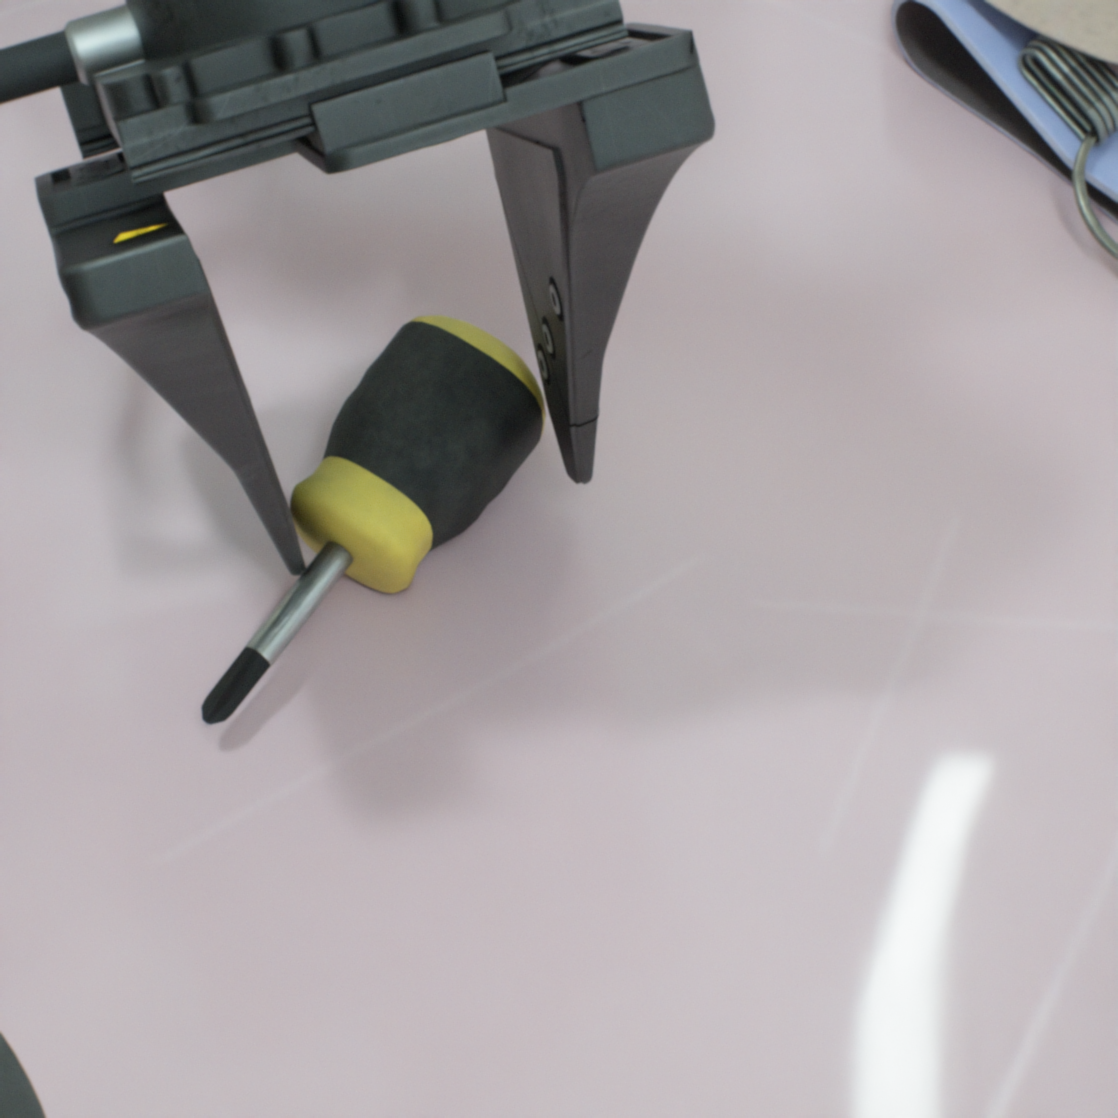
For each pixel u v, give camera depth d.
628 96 0.452
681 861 0.528
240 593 0.565
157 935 0.520
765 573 0.567
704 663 0.554
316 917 0.522
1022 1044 0.505
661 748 0.543
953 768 0.539
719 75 0.650
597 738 0.544
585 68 0.449
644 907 0.522
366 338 0.605
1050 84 0.622
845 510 0.576
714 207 0.626
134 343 0.473
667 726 0.546
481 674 0.553
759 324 0.606
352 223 0.624
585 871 0.527
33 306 0.611
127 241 0.452
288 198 0.629
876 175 0.631
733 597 0.563
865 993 0.511
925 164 0.633
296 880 0.526
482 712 0.548
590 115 0.452
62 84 0.485
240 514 0.577
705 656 0.555
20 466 0.585
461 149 0.637
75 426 0.591
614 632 0.559
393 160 0.636
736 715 0.547
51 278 0.616
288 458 0.585
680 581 0.566
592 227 0.492
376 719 0.547
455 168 0.634
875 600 0.563
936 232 0.621
